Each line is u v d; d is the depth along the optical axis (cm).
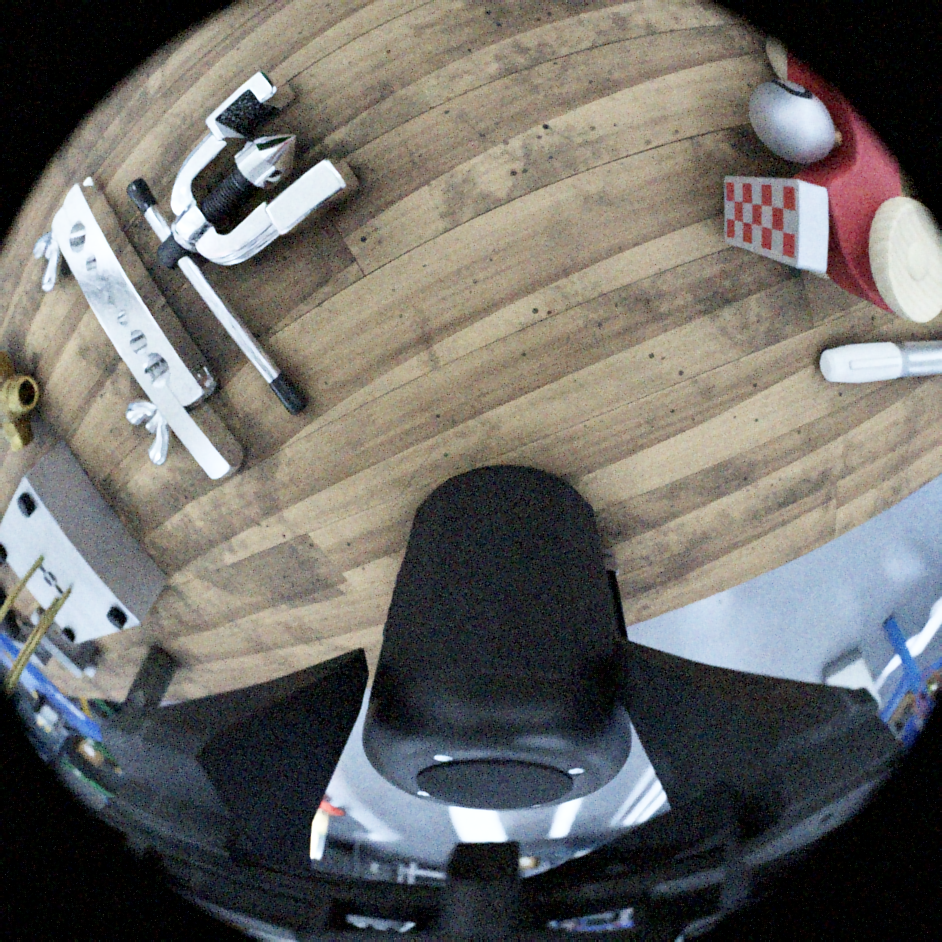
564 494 18.9
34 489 18.0
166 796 5.8
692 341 16.4
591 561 16.7
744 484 19.6
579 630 13.1
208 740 5.9
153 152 12.9
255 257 15.7
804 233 8.7
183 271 14.7
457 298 16.4
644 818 301.7
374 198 14.5
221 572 25.3
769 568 22.3
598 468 19.7
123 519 24.1
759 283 14.8
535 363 17.5
